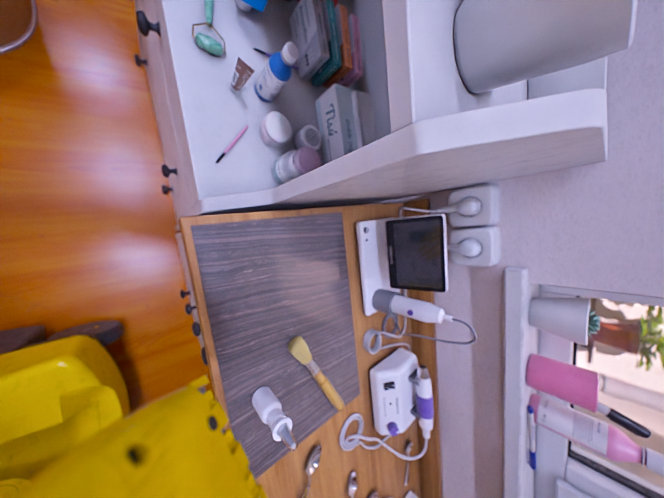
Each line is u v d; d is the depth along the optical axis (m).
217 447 0.080
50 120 0.731
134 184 0.869
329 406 0.416
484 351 0.469
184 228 0.263
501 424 0.467
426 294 0.533
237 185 0.404
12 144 0.686
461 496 0.574
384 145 0.165
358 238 0.434
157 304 0.930
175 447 0.064
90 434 0.608
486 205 0.391
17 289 0.704
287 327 0.354
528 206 0.374
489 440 0.493
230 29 0.385
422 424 0.474
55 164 0.742
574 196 0.331
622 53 0.277
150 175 0.898
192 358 1.018
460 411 0.536
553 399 0.478
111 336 0.729
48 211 0.737
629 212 0.294
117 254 0.847
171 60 0.345
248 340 0.315
